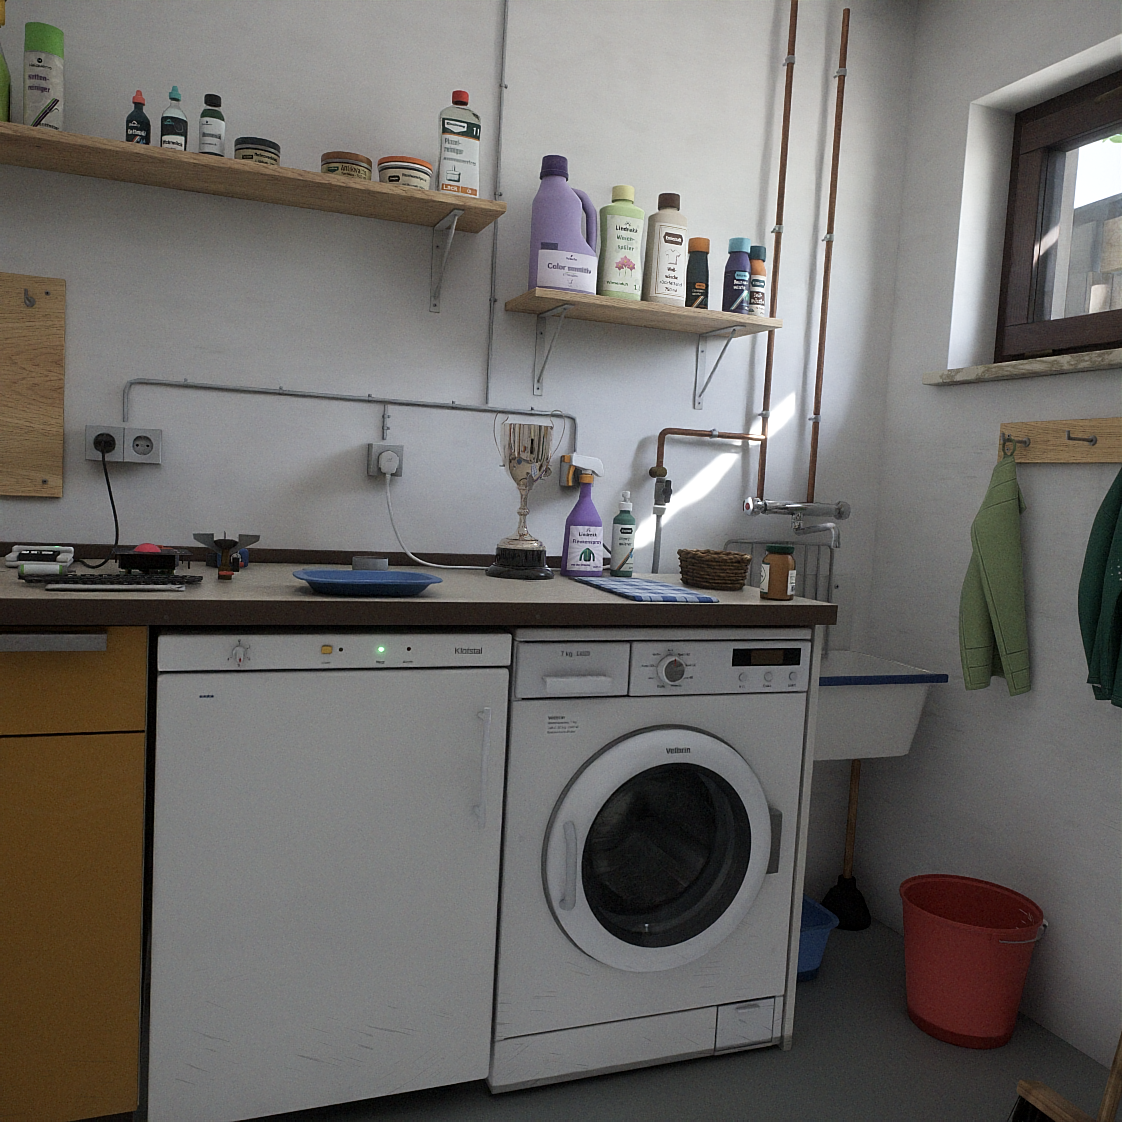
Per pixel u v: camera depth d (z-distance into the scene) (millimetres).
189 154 1805
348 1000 1627
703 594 1864
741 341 2481
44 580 1535
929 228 2512
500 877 1750
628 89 2313
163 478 2036
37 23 1761
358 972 1629
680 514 2467
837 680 2229
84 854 1477
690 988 1896
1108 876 1998
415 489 2224
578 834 1727
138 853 1504
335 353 2134
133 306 1986
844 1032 2072
